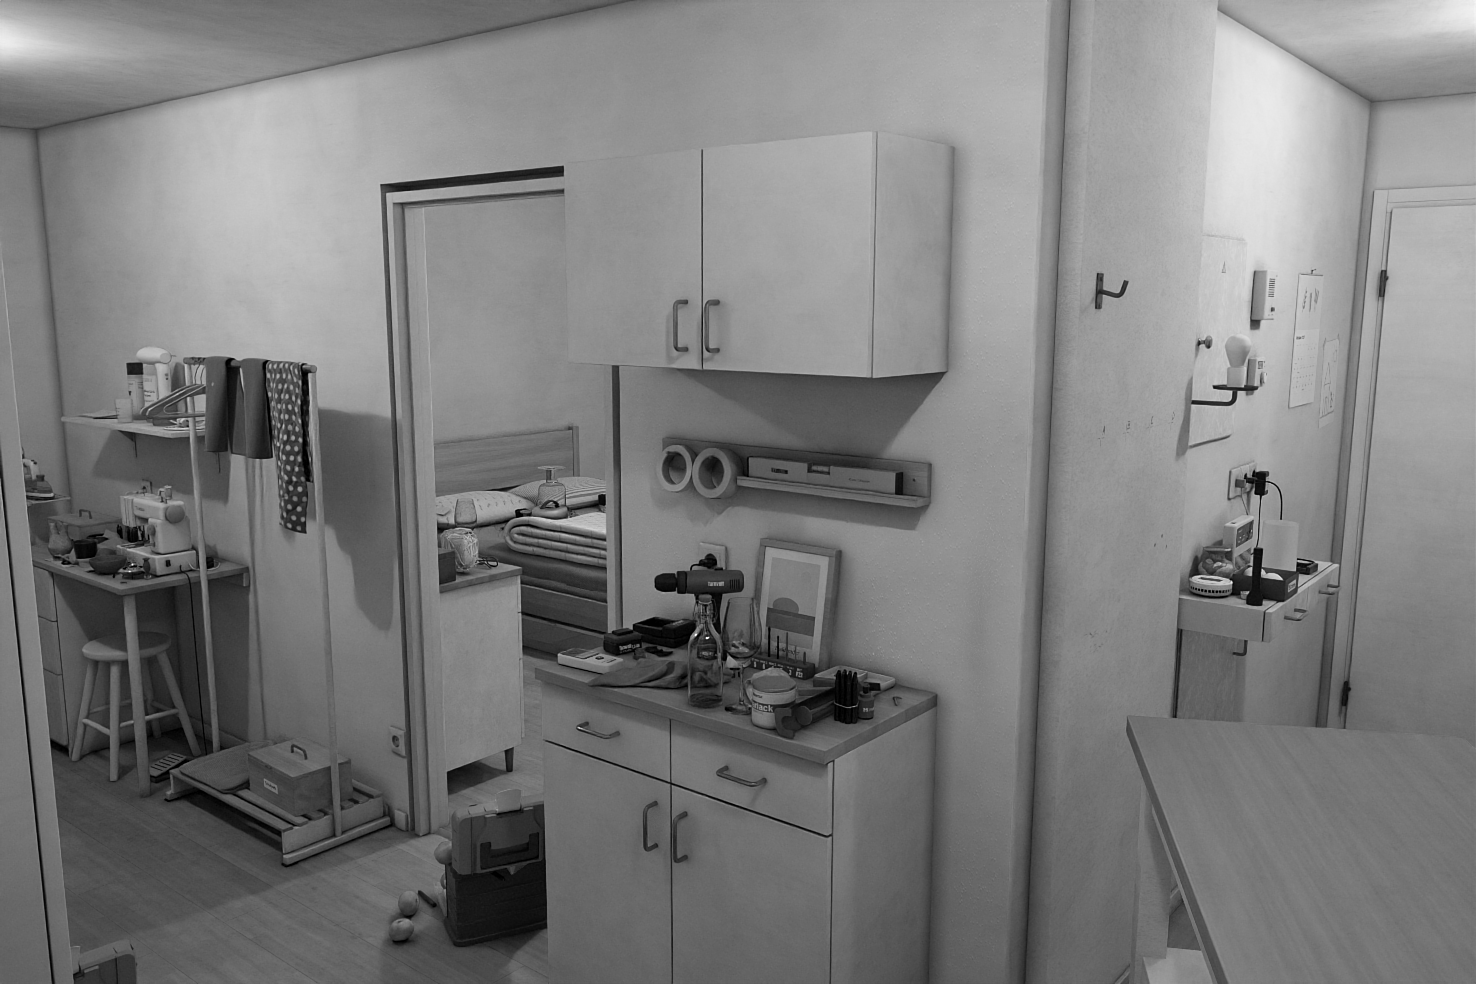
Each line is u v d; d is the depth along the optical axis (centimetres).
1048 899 251.4
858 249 214.2
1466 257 405.2
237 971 303.3
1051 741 246.3
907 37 235.5
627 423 298.2
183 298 433.0
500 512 642.8
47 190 493.9
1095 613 253.8
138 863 361.4
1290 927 150.4
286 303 390.1
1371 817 182.6
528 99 305.8
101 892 343.7
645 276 247.9
